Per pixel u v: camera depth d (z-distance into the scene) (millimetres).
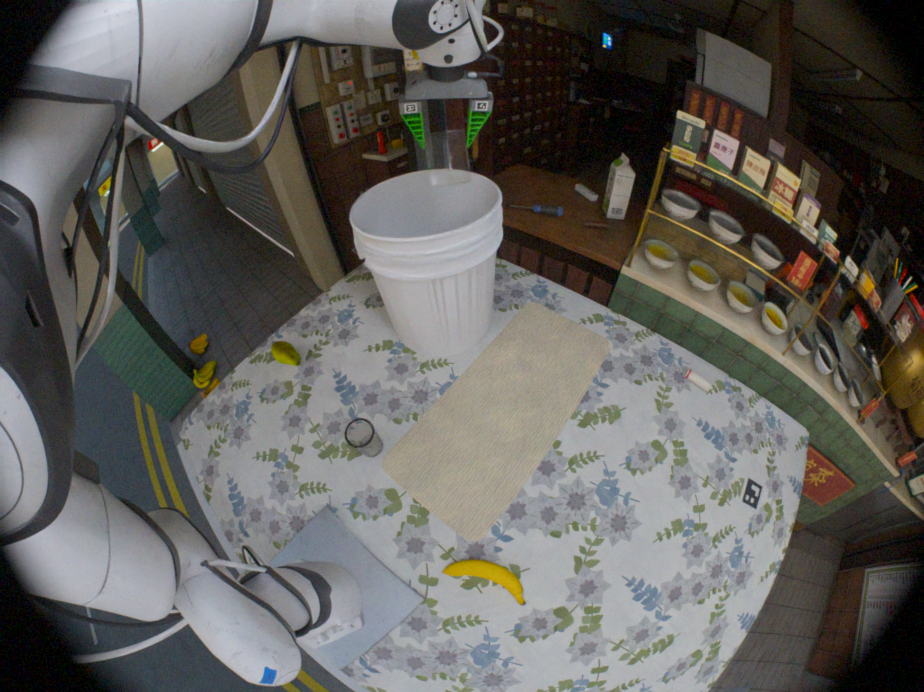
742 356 702
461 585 436
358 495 552
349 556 457
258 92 985
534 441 611
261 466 580
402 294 602
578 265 2216
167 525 150
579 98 2884
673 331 847
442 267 544
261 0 65
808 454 583
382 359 768
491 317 812
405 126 893
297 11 139
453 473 577
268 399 697
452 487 559
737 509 436
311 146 1436
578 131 2984
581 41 2905
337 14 160
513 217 1006
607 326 800
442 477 573
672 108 5050
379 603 398
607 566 431
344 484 566
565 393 678
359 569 442
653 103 3993
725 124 1159
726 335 713
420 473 579
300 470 581
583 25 2745
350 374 742
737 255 563
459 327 692
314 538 475
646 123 4380
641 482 532
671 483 518
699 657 198
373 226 674
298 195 1541
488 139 2061
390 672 298
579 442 605
